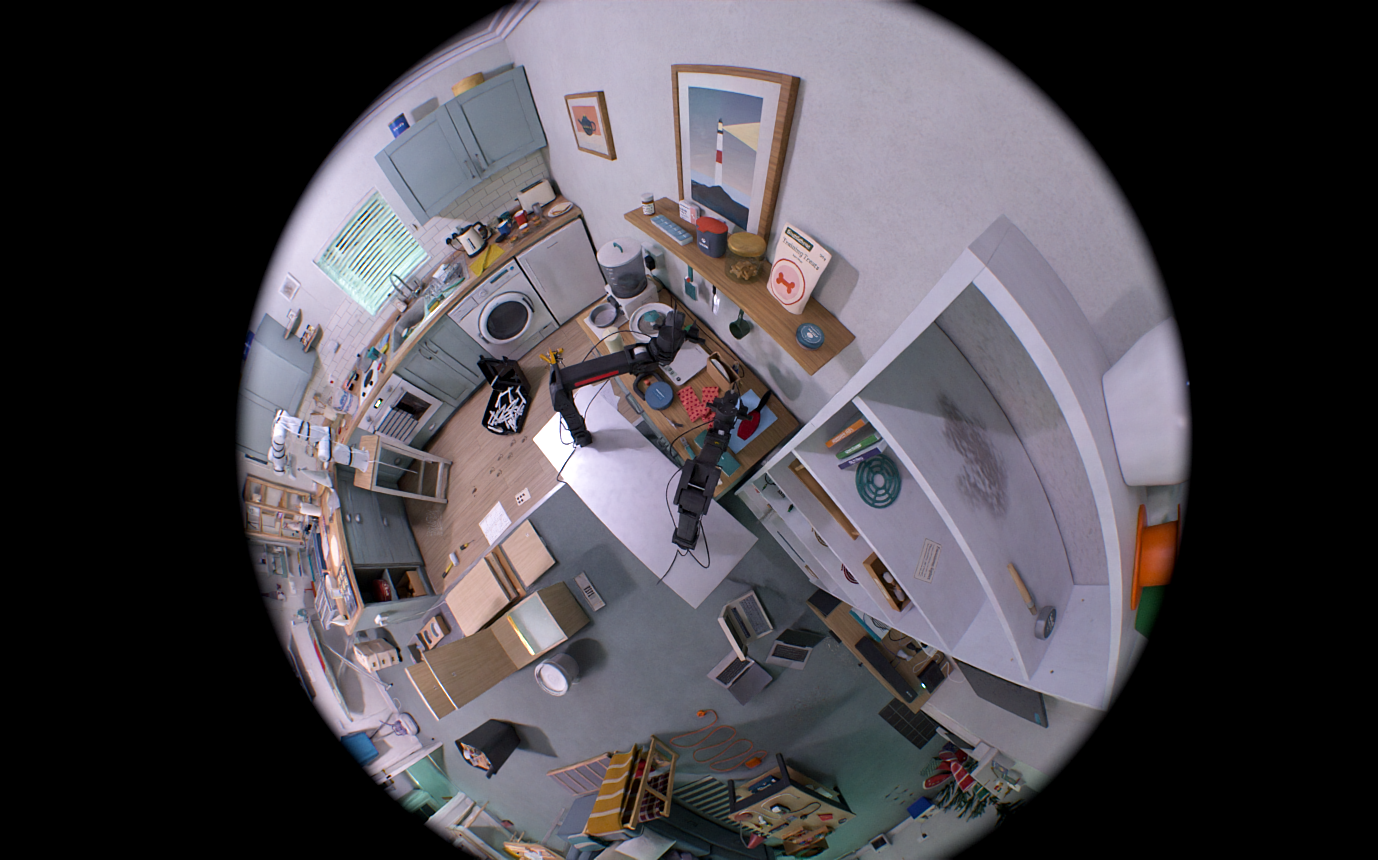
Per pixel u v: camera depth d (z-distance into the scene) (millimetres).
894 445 328
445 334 1350
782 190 455
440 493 1751
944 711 866
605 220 1272
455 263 1312
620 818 530
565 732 1279
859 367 664
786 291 579
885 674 1076
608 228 1324
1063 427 231
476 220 1242
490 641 1292
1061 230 103
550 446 1057
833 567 1097
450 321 1314
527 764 1085
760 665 1535
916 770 1066
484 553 1653
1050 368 101
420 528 1649
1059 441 247
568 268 1737
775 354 962
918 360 356
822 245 497
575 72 381
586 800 931
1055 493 280
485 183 1055
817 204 425
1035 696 282
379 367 1017
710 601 1658
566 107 570
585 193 1188
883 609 777
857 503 582
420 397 1447
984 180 157
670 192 722
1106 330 106
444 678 740
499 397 1946
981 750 436
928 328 376
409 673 656
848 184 341
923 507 579
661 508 1009
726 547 978
